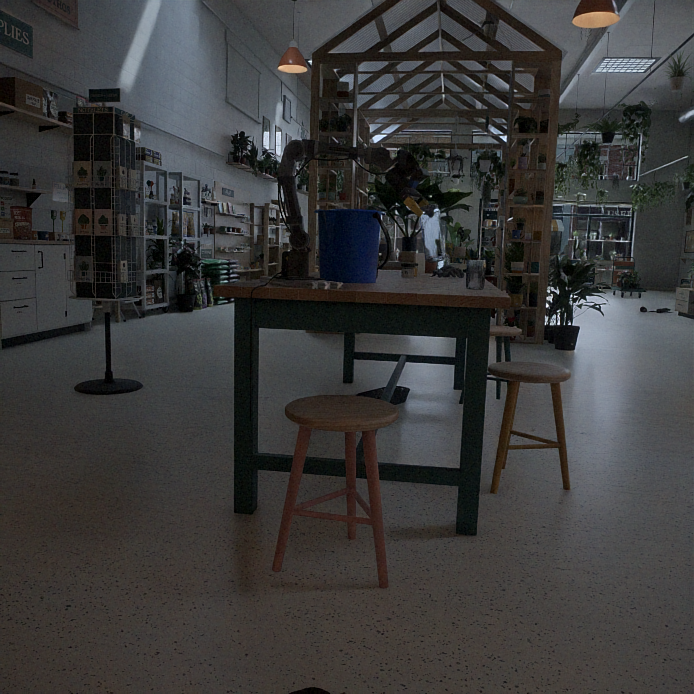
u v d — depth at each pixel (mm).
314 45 13949
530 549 1942
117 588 1644
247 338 2058
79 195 3695
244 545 1917
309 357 5315
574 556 1901
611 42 12973
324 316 2020
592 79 15786
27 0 6025
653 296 16048
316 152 2053
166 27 8998
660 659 1404
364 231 2355
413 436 3120
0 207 5861
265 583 1700
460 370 4200
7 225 5248
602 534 2058
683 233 18935
